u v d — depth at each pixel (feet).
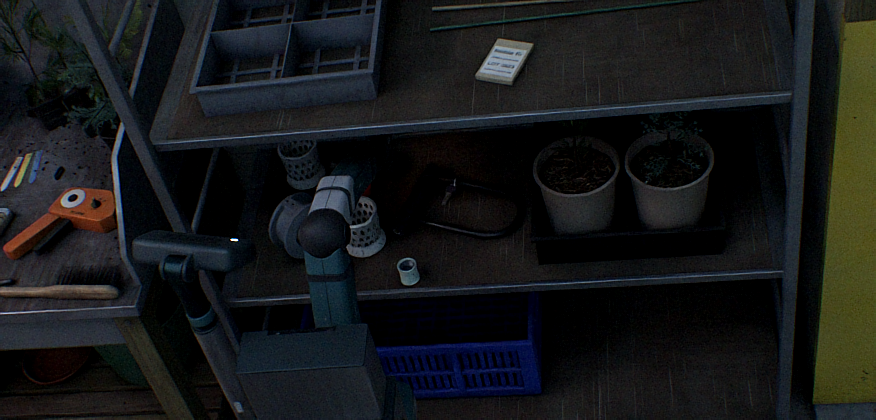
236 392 7.552
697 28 7.944
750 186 9.131
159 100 9.288
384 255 9.272
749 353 10.097
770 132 10.298
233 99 8.038
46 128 10.160
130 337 8.988
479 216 9.389
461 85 7.946
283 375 7.081
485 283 8.908
